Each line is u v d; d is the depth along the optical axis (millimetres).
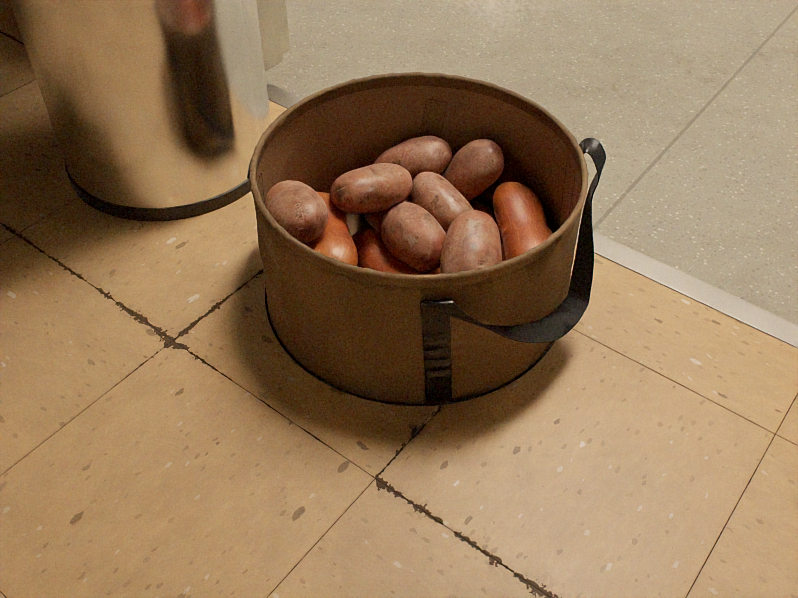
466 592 773
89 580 778
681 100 1347
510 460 872
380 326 837
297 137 1018
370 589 774
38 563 790
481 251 916
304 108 997
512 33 1494
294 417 909
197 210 1135
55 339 984
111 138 1041
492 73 1400
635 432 898
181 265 1073
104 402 921
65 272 1063
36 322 1003
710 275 1067
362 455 876
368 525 819
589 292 941
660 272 1067
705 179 1204
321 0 1576
